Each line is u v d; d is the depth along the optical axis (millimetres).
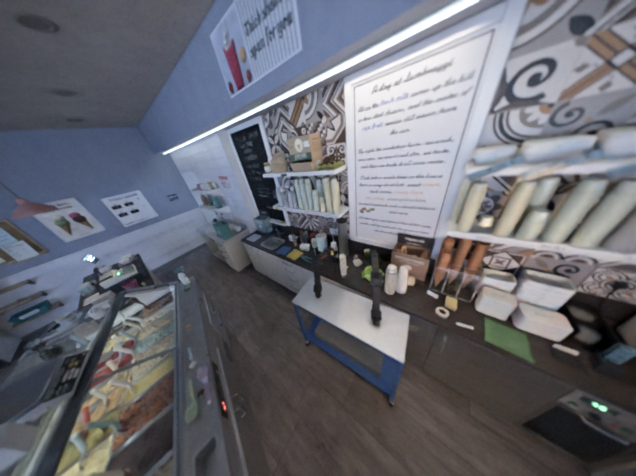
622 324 993
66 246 3224
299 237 2518
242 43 1156
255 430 1427
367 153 1400
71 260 3295
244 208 3049
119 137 3448
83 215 3292
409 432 1378
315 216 2204
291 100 1571
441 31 881
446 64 930
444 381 1471
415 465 1252
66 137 3010
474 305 1266
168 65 1722
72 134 3048
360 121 1315
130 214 3756
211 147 2670
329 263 1968
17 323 2883
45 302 3161
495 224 1097
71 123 2800
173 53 1561
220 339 1910
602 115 757
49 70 1510
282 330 2293
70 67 1514
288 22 926
